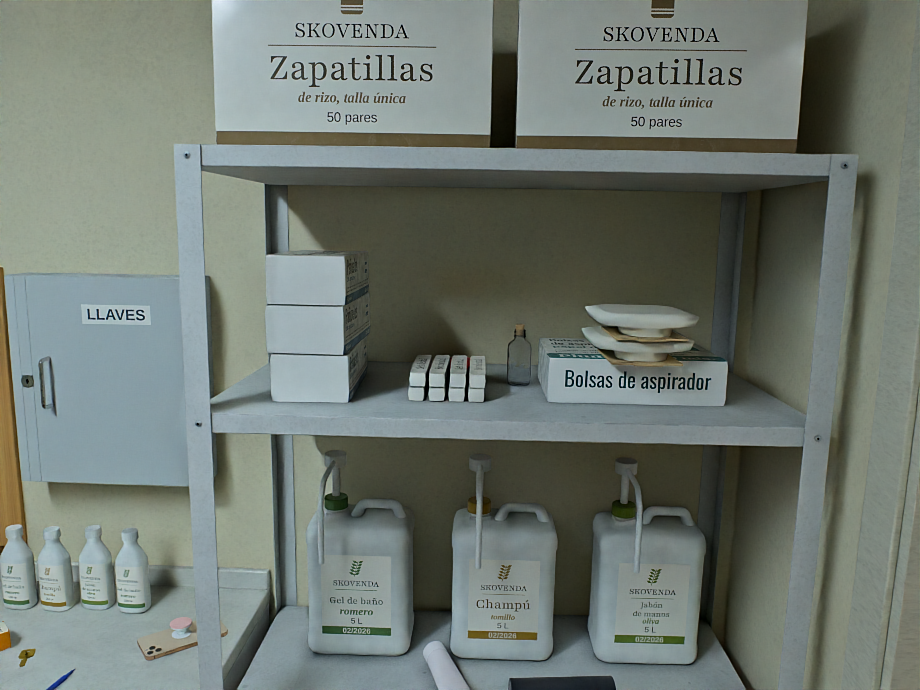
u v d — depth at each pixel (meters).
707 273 1.345
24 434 1.355
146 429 1.346
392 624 1.290
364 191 1.339
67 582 1.355
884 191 0.911
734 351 1.332
